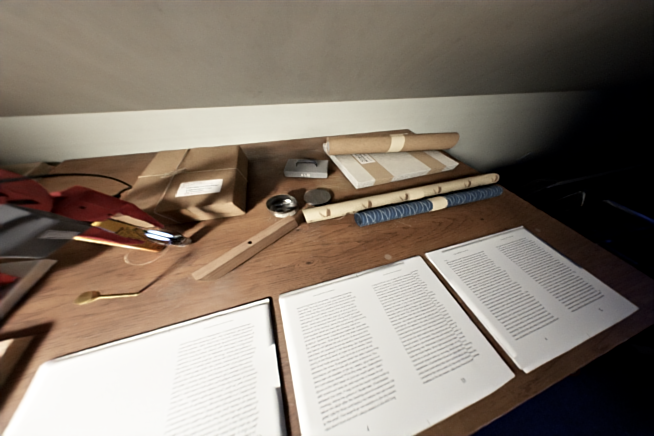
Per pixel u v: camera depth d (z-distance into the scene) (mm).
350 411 165
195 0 168
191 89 330
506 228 334
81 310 216
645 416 702
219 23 197
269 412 163
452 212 359
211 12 182
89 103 333
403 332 210
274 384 176
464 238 314
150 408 162
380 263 274
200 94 353
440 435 159
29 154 416
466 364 192
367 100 518
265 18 198
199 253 274
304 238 301
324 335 205
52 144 409
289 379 181
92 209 160
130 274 248
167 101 365
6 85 253
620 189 399
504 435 655
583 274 271
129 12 172
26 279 228
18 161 424
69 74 247
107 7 164
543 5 232
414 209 314
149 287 237
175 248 279
